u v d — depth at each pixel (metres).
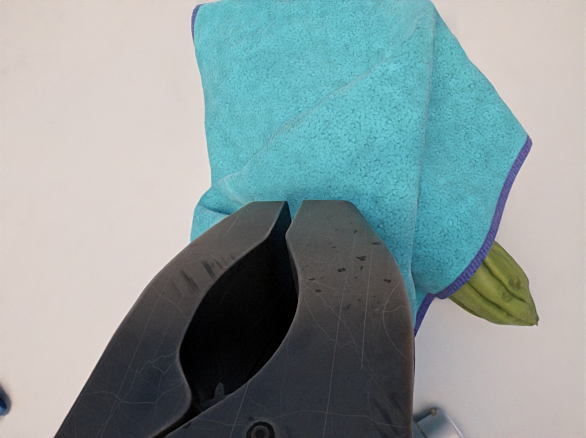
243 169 0.198
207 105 0.204
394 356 0.086
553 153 0.207
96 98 0.236
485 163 0.194
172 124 0.231
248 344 0.132
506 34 0.205
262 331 0.137
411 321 0.094
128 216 0.239
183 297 0.107
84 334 0.249
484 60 0.207
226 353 0.120
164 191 0.235
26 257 0.250
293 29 0.194
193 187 0.233
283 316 0.146
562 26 0.202
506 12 0.204
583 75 0.202
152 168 0.235
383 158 0.165
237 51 0.193
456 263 0.180
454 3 0.207
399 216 0.169
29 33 0.238
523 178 0.210
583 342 0.212
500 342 0.218
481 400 0.221
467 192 0.186
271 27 0.195
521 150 0.197
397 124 0.164
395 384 0.082
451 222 0.179
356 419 0.078
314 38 0.193
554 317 0.213
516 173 0.196
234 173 0.205
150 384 0.089
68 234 0.245
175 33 0.227
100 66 0.234
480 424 0.223
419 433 0.206
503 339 0.217
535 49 0.204
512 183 0.195
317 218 0.134
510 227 0.212
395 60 0.163
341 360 0.087
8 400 0.260
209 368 0.110
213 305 0.111
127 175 0.237
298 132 0.174
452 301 0.219
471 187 0.188
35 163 0.244
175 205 0.235
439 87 0.198
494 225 0.184
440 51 0.197
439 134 0.194
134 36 0.230
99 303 0.246
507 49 0.206
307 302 0.100
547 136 0.206
